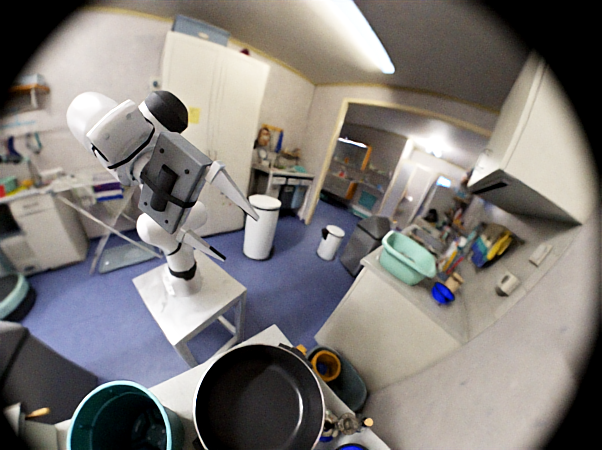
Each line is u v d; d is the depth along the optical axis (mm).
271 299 1548
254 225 1693
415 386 539
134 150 148
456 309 592
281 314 1437
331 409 318
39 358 270
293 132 2485
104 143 103
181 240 238
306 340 1279
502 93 512
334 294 1792
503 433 106
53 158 732
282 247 2306
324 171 2544
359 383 845
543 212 250
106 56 575
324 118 2226
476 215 1197
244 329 1237
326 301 1682
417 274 603
